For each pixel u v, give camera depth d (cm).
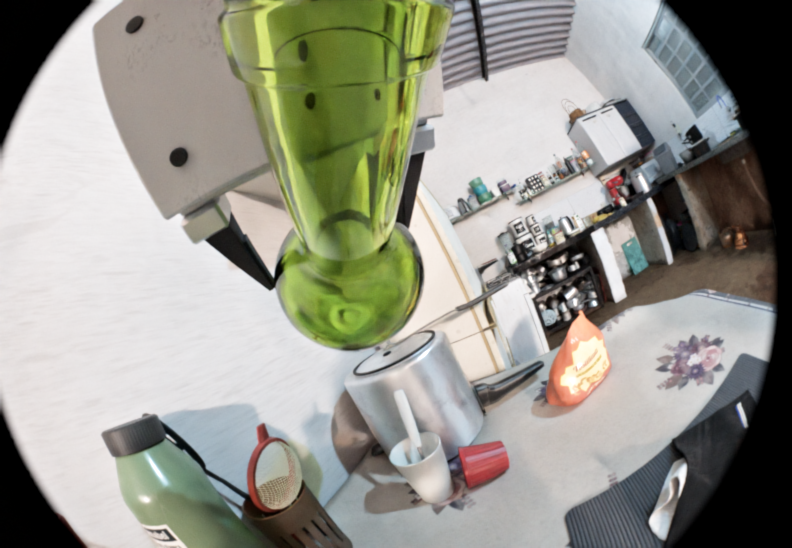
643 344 27.6
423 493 25.6
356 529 23.8
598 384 29.3
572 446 21.8
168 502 8.3
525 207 264.7
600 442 18.5
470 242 297.6
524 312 161.0
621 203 173.5
